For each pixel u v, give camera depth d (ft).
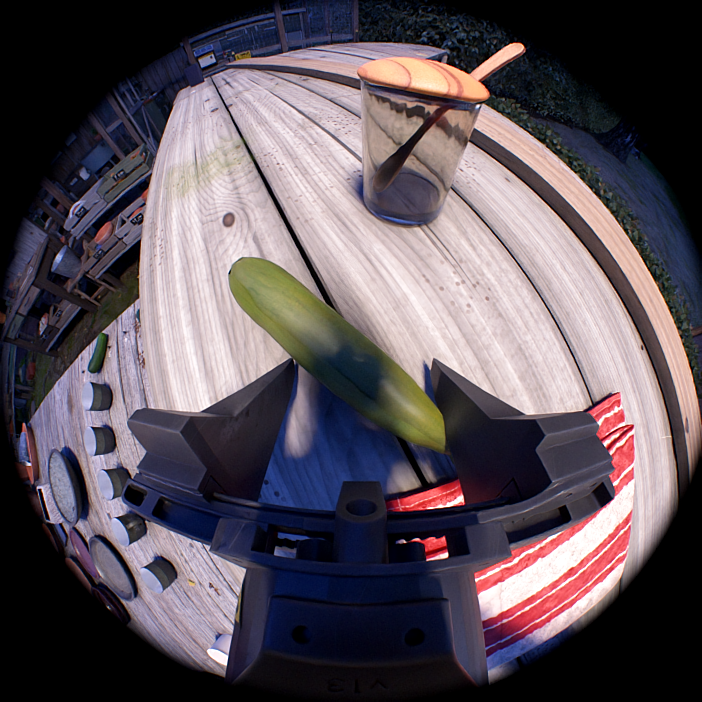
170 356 0.469
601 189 3.208
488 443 0.233
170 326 0.488
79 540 1.063
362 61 1.172
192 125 0.845
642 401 0.412
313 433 0.428
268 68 1.160
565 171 0.561
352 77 0.797
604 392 0.431
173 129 0.878
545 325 0.477
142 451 1.497
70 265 2.958
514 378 0.448
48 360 4.129
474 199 0.582
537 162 0.556
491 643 0.225
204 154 0.697
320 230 0.545
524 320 0.481
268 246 0.534
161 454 0.185
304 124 0.716
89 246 3.392
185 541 1.304
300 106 0.788
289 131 0.702
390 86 0.212
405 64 0.192
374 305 0.492
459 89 0.193
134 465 1.458
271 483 0.403
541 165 0.552
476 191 0.593
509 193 0.599
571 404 0.427
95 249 3.633
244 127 0.749
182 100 1.184
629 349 0.458
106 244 3.312
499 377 0.450
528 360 0.457
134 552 1.195
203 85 1.311
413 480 0.403
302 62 1.008
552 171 0.548
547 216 0.580
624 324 0.480
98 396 1.399
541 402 0.432
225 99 0.958
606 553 0.257
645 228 5.266
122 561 1.110
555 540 0.303
